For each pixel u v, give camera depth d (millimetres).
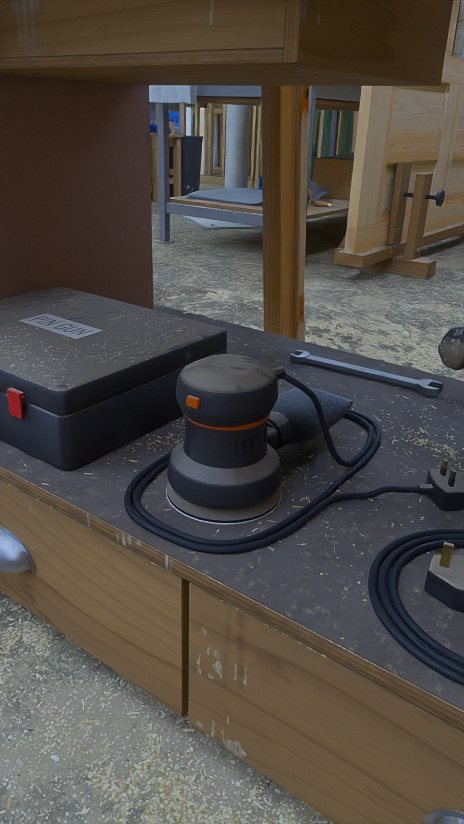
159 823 595
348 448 781
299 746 559
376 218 2631
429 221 3130
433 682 458
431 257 3175
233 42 590
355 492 675
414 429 835
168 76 824
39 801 612
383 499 678
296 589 544
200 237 3489
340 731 521
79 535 665
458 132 3159
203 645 596
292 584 549
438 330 2053
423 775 481
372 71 671
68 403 675
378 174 2534
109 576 656
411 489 671
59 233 1073
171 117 6881
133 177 1172
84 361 745
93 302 978
